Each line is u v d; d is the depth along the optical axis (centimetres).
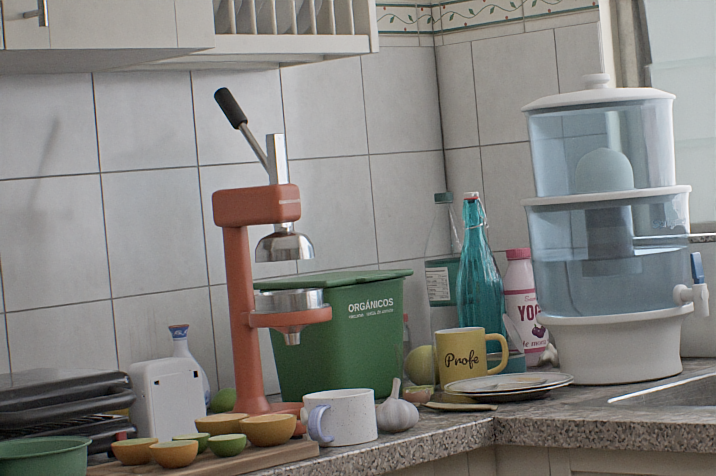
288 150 299.3
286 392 276.3
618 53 308.3
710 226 298.9
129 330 271.3
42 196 259.7
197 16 243.9
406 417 236.1
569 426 236.3
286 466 215.0
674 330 272.9
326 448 227.7
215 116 287.0
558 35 310.0
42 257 259.2
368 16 280.6
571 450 241.3
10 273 254.6
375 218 315.0
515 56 316.7
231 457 214.1
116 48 232.7
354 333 271.7
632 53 306.6
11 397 219.6
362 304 273.0
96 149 268.0
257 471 212.8
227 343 286.7
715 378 271.9
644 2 306.0
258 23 277.5
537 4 313.3
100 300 267.4
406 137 322.2
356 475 223.6
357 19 282.2
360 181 312.5
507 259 307.2
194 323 281.5
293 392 275.2
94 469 212.3
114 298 269.5
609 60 306.1
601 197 264.0
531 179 316.6
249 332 253.3
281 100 298.6
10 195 255.3
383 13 319.9
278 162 246.5
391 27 321.3
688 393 265.9
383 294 276.6
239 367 253.3
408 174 322.2
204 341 282.9
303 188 301.7
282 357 275.7
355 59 312.8
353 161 311.3
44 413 215.9
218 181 286.9
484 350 280.4
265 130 295.4
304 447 219.5
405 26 324.3
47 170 260.7
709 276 293.3
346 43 276.8
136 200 273.6
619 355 268.5
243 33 280.9
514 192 319.4
